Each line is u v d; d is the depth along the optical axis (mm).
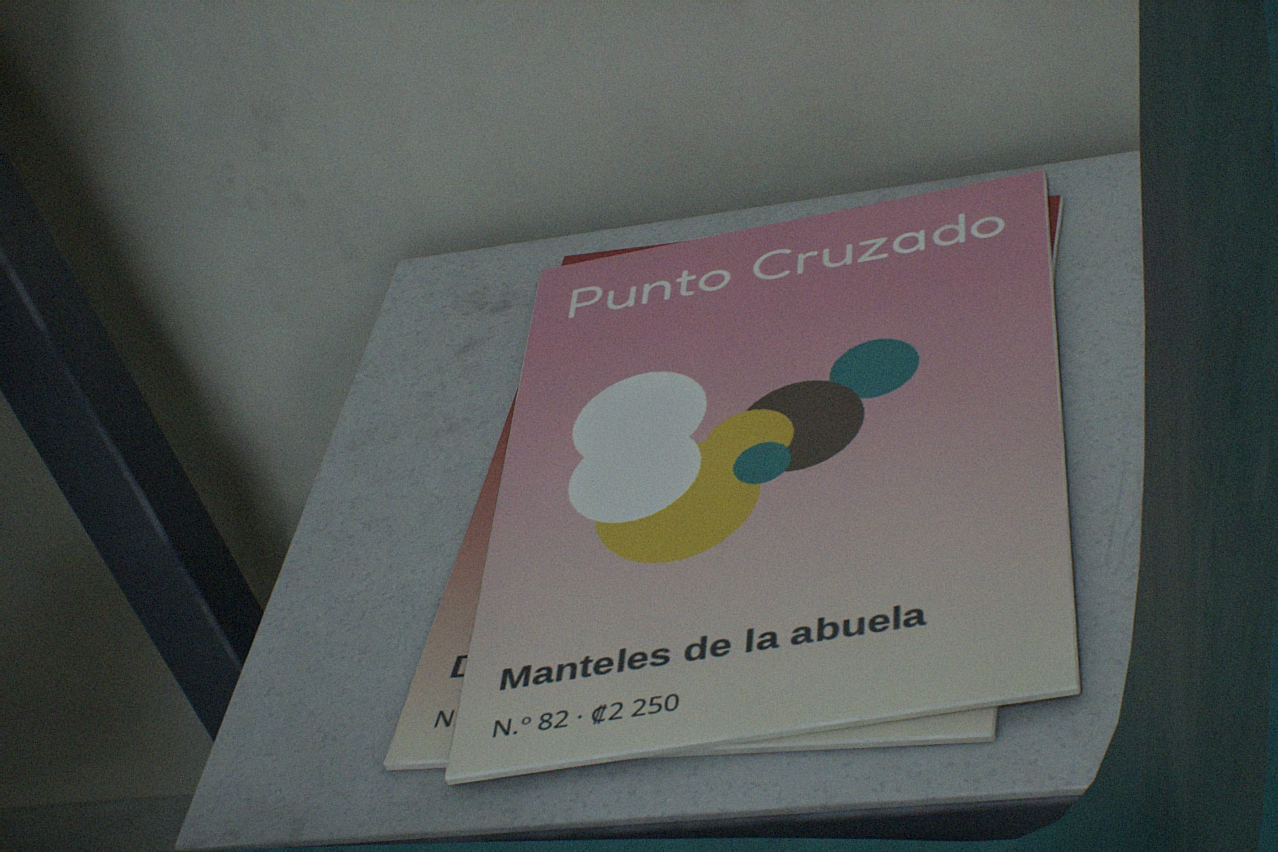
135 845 1405
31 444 1204
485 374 975
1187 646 405
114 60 1039
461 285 1027
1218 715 298
